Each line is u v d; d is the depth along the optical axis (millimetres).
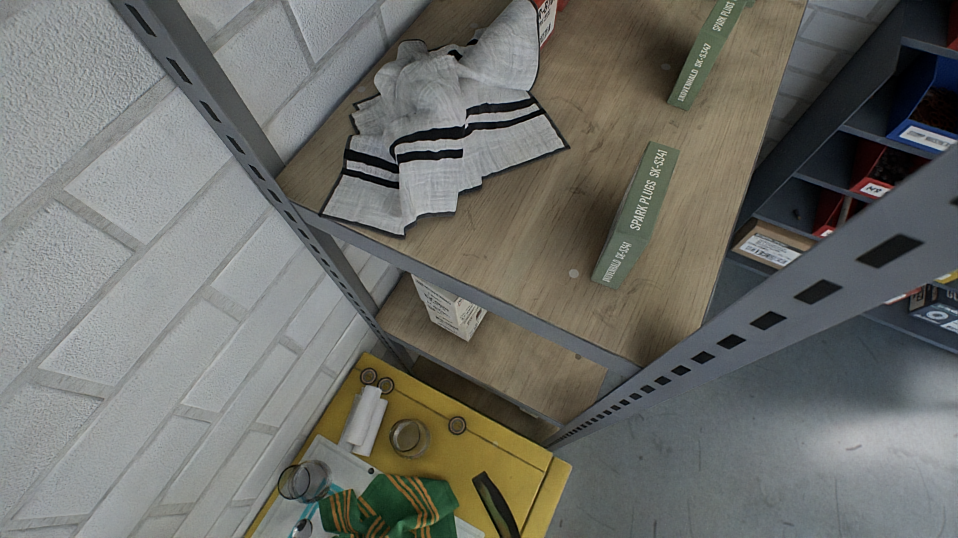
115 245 349
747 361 271
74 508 418
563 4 560
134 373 419
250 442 654
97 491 435
